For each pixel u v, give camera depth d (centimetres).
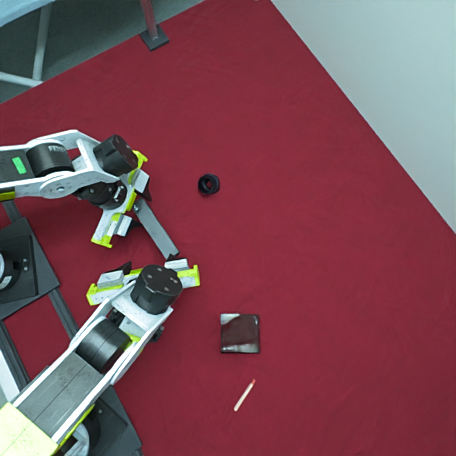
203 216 82.3
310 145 86.5
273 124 87.8
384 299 78.0
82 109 88.6
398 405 73.1
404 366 74.8
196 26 94.4
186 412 72.7
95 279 78.9
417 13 60.3
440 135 70.0
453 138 67.6
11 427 33.9
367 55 75.8
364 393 73.6
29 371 74.4
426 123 71.5
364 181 84.4
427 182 80.5
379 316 77.2
